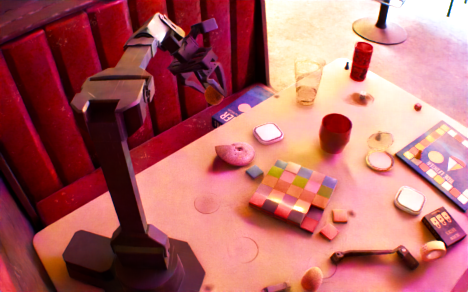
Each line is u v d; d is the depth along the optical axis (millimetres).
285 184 929
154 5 1228
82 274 807
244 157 1000
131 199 603
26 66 1075
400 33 2804
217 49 1518
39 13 1088
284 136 1068
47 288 783
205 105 1665
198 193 953
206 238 862
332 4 3228
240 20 1504
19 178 1283
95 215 928
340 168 971
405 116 1087
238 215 899
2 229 666
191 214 911
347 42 2768
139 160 1461
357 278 758
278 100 1178
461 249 769
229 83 1681
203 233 872
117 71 587
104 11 1133
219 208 917
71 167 1394
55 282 805
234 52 1598
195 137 1524
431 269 748
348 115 1108
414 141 1004
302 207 877
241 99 1569
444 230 788
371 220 854
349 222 857
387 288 733
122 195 599
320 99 1167
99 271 762
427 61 2550
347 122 1088
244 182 966
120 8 1162
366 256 791
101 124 509
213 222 891
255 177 964
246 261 814
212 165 1014
